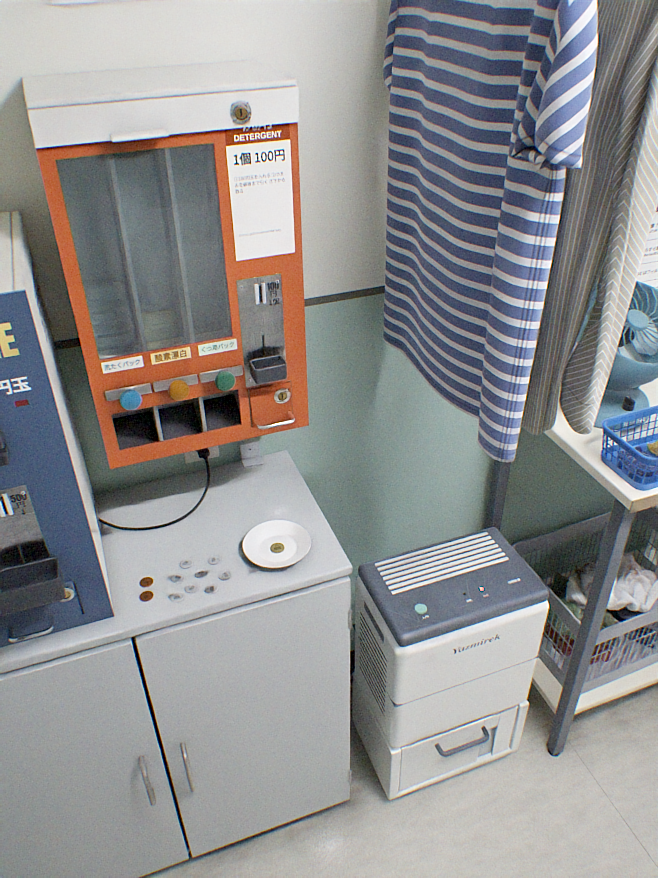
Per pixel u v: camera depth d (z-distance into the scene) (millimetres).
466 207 1014
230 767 1425
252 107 938
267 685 1326
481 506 1867
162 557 1267
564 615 1709
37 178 1093
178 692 1250
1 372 879
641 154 847
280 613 1232
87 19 1006
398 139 1164
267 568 1241
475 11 891
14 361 878
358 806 1703
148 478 1457
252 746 1413
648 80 824
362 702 1710
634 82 831
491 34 867
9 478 960
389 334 1374
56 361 1156
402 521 1792
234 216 1015
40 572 1056
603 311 972
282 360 1149
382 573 1497
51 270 1173
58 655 1113
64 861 1401
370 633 1519
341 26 1128
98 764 1278
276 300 1108
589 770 1765
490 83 897
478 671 1507
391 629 1397
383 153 1264
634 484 1300
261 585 1209
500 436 1062
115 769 1303
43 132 869
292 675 1336
